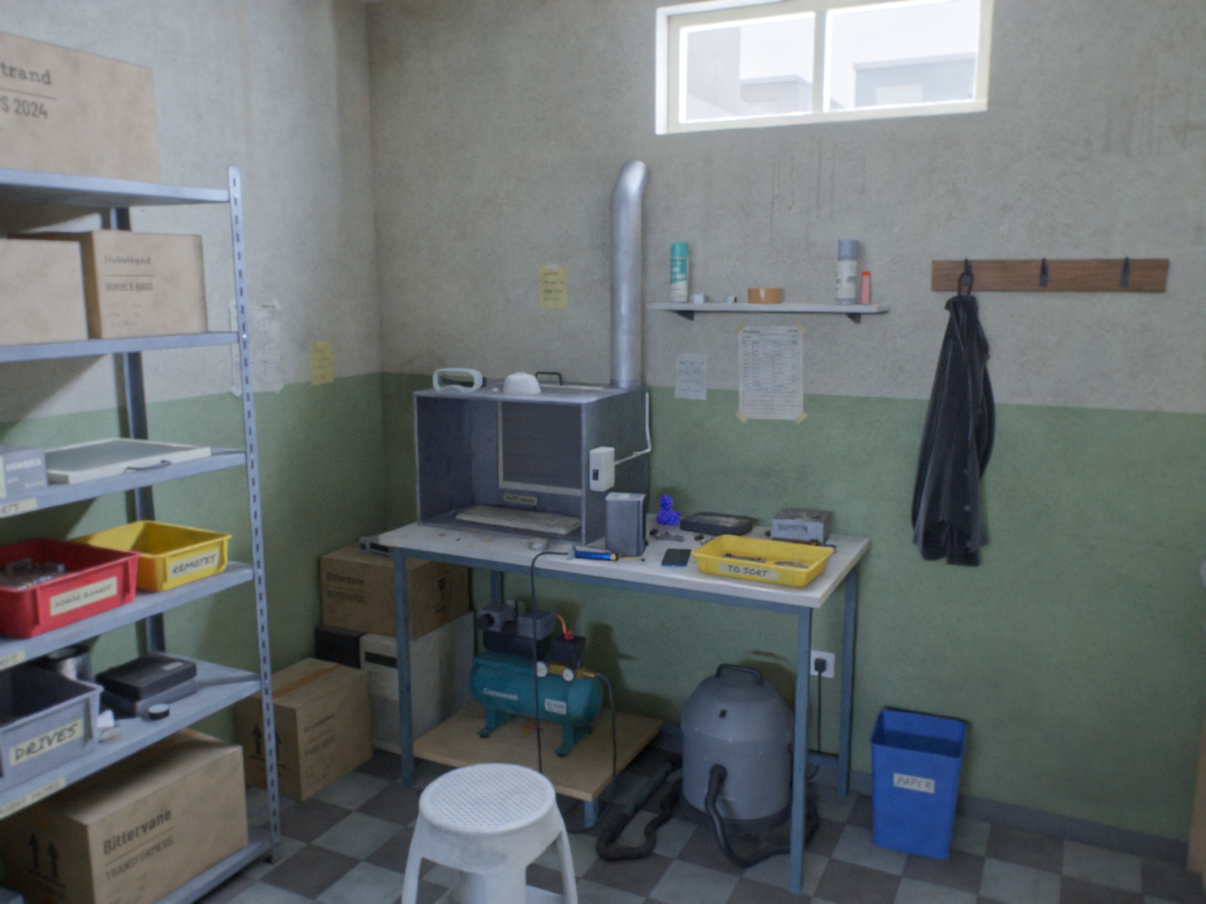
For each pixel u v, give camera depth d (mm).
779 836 2970
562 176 3361
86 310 2306
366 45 3624
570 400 2933
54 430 2634
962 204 2821
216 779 2668
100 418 2755
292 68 3305
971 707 3029
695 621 3398
